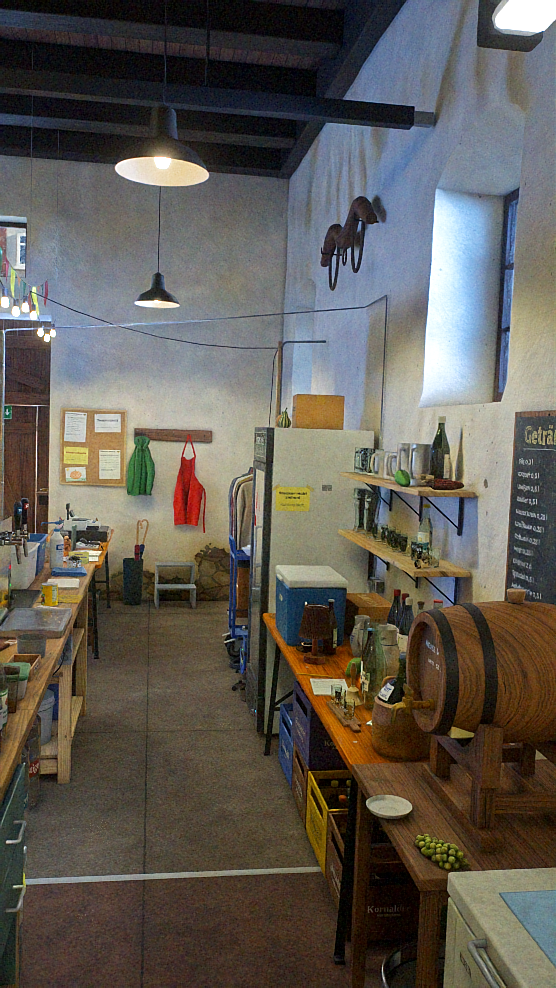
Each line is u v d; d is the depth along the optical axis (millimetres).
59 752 4208
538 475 2814
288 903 3225
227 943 2961
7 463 8950
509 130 3549
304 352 8127
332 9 5530
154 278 6971
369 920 2995
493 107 3462
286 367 8414
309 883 3373
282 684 4928
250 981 2761
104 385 8497
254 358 8702
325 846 3396
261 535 4969
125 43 6129
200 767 4489
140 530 8672
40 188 8258
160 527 8702
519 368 3051
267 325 8700
